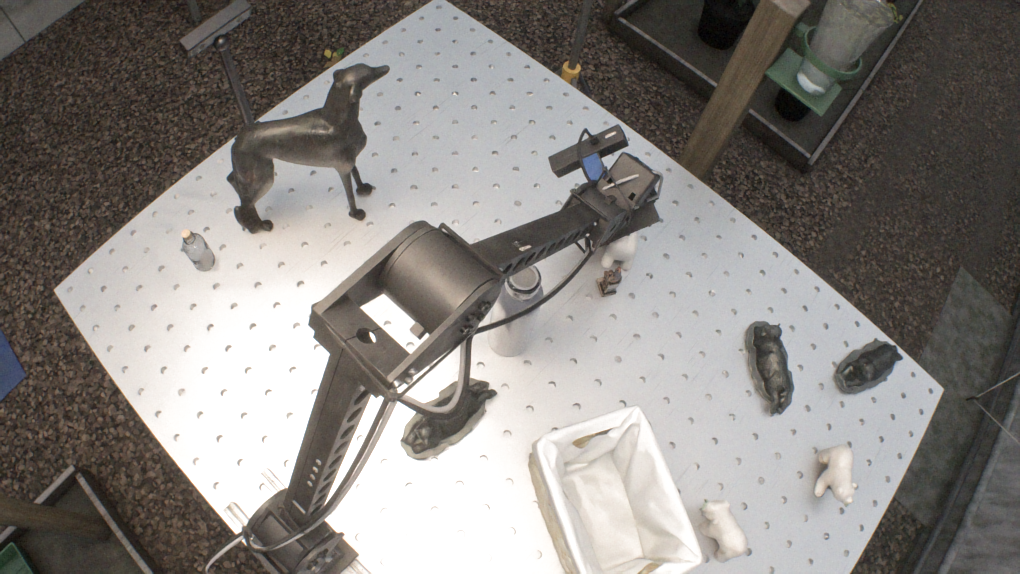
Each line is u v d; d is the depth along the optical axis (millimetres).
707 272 1095
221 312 986
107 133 2033
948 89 2561
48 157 1971
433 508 900
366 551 853
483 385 957
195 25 2285
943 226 2187
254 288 1009
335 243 1057
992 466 1599
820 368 1035
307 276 1027
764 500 929
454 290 484
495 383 978
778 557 890
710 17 2274
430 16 1308
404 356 467
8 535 1340
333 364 476
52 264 1798
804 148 2212
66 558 1391
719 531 856
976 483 1636
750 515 917
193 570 1472
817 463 960
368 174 1121
